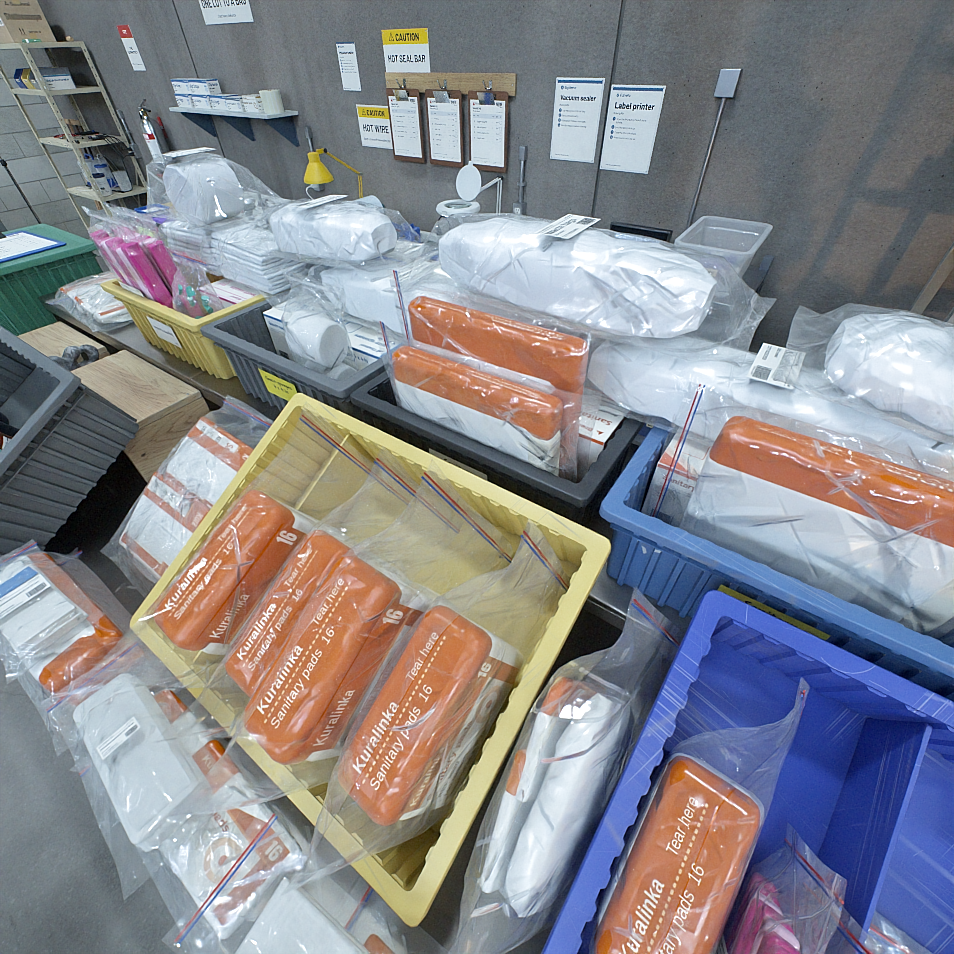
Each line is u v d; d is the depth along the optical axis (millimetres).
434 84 2303
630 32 1774
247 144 3338
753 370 558
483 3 1998
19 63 4387
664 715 452
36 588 679
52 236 1617
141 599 836
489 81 2146
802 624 492
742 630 472
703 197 1942
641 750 446
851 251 1769
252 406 985
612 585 646
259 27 2716
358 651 440
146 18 3199
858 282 1810
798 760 504
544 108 2095
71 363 1201
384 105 2541
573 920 412
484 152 2326
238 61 2951
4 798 1511
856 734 498
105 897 1330
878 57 1464
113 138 4093
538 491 617
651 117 1885
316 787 534
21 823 1461
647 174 2011
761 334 2113
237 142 3386
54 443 821
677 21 1682
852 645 471
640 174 2026
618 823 430
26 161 4669
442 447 688
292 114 2883
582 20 1837
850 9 1442
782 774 503
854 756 489
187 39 3093
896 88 1479
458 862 560
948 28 1359
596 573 522
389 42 2324
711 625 470
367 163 2828
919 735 408
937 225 1600
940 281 1462
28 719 1688
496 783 618
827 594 459
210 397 1061
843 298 1865
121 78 3741
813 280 1888
